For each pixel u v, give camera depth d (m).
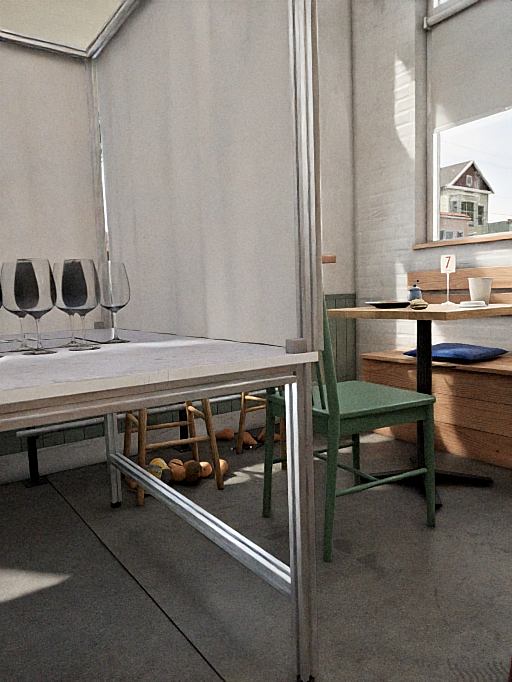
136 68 1.601
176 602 1.376
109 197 1.893
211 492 2.130
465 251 2.831
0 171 1.752
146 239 1.645
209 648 1.193
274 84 1.053
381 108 3.213
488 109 2.734
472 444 2.425
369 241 3.388
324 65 3.241
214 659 1.156
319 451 1.977
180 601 1.380
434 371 2.562
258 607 1.342
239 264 1.219
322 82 3.241
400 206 3.160
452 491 2.056
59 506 2.039
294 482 1.030
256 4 1.082
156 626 1.279
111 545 1.704
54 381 0.738
